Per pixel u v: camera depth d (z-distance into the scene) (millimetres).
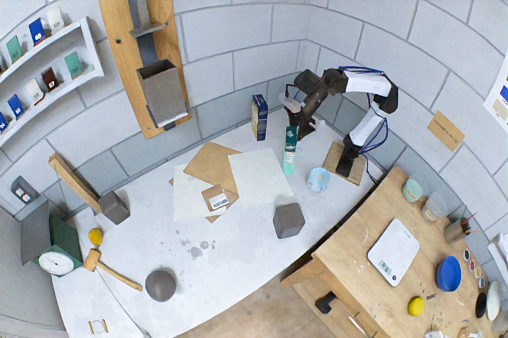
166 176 872
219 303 564
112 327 456
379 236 597
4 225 358
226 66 782
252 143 998
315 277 1132
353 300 489
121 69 509
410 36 472
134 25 417
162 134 823
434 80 481
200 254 669
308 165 918
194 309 546
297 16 770
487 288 325
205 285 601
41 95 341
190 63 680
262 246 692
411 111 638
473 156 434
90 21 347
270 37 794
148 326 488
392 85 534
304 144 991
